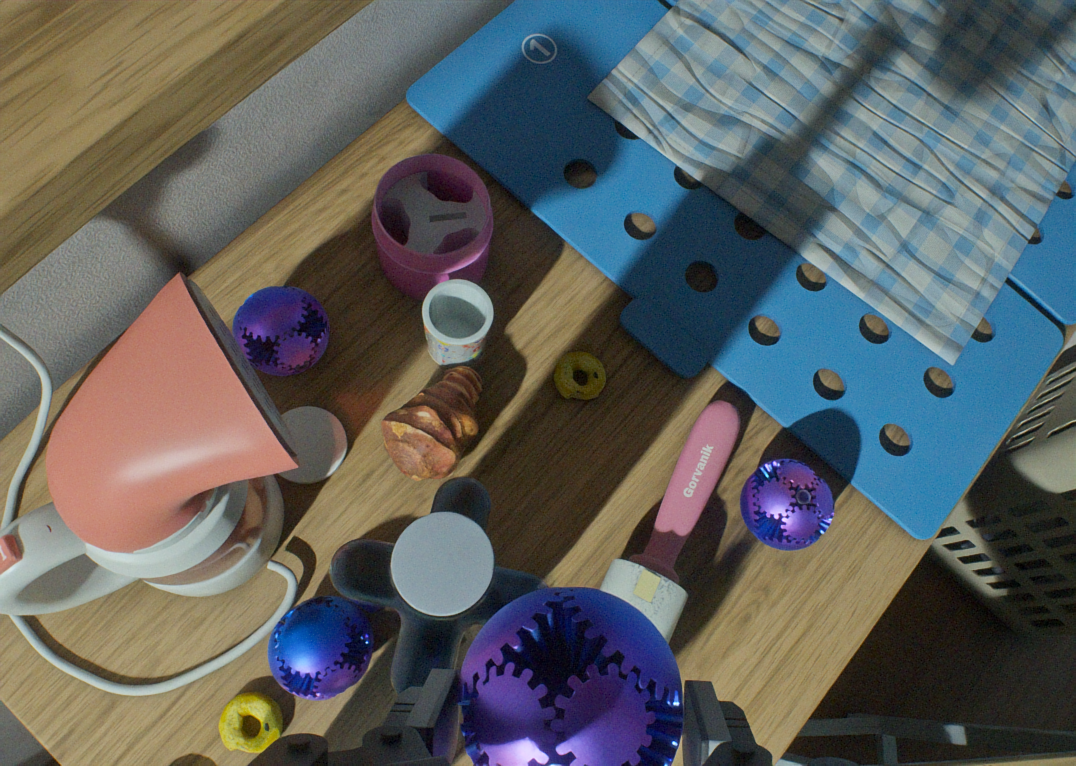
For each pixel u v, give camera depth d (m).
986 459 0.618
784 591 0.577
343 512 0.553
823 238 0.651
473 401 0.562
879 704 1.419
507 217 0.633
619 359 0.611
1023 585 1.342
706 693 0.214
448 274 0.564
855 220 0.660
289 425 0.560
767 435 0.608
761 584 0.576
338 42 0.563
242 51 0.184
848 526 0.596
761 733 0.547
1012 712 1.443
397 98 0.677
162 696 0.507
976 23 0.740
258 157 0.583
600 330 0.616
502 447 0.580
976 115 0.708
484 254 0.578
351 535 0.550
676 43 0.687
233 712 0.500
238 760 0.503
